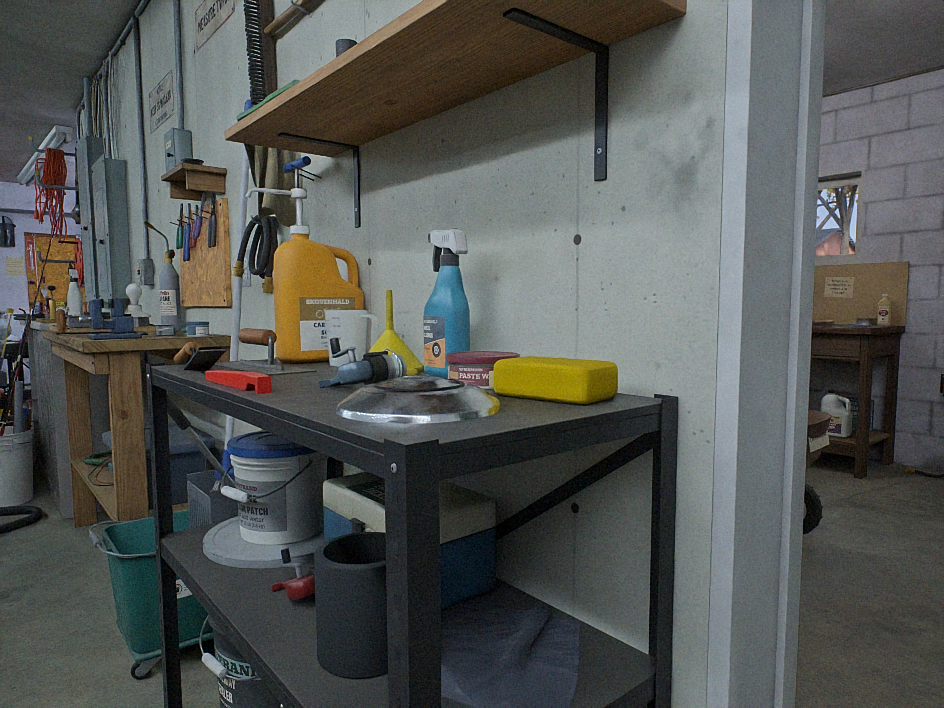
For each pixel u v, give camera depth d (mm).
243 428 2095
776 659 860
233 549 1198
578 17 771
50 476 3265
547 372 785
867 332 3428
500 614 970
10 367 6278
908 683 1638
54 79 3668
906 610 2025
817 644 1827
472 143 1092
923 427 3744
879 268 3853
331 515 1130
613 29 805
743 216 726
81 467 2639
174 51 2439
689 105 770
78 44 3177
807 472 3670
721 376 760
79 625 1955
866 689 1614
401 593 554
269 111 1146
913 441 3788
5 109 4224
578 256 923
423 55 887
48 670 1714
